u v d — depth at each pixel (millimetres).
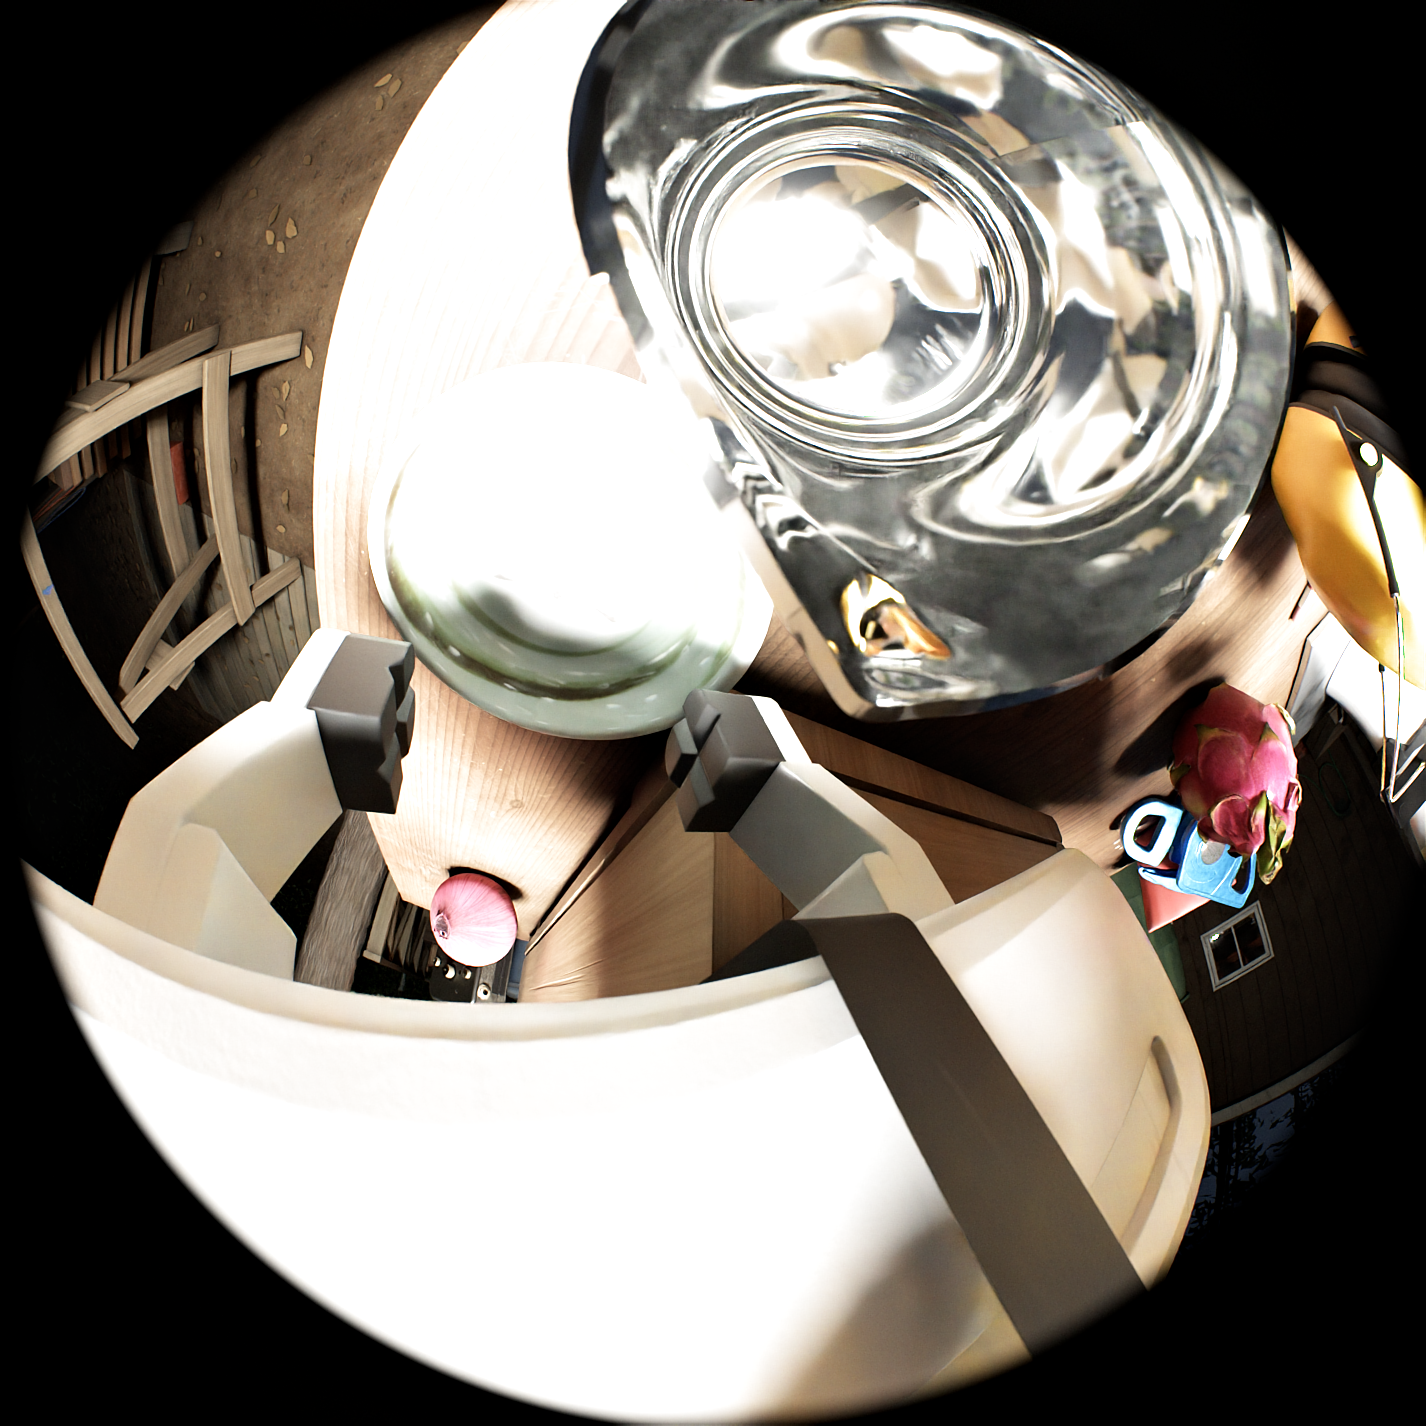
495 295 56
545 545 92
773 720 69
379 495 64
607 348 68
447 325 58
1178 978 881
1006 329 54
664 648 113
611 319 64
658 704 116
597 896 163
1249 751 89
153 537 587
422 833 245
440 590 95
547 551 94
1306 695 125
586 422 69
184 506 577
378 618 116
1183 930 2107
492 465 76
